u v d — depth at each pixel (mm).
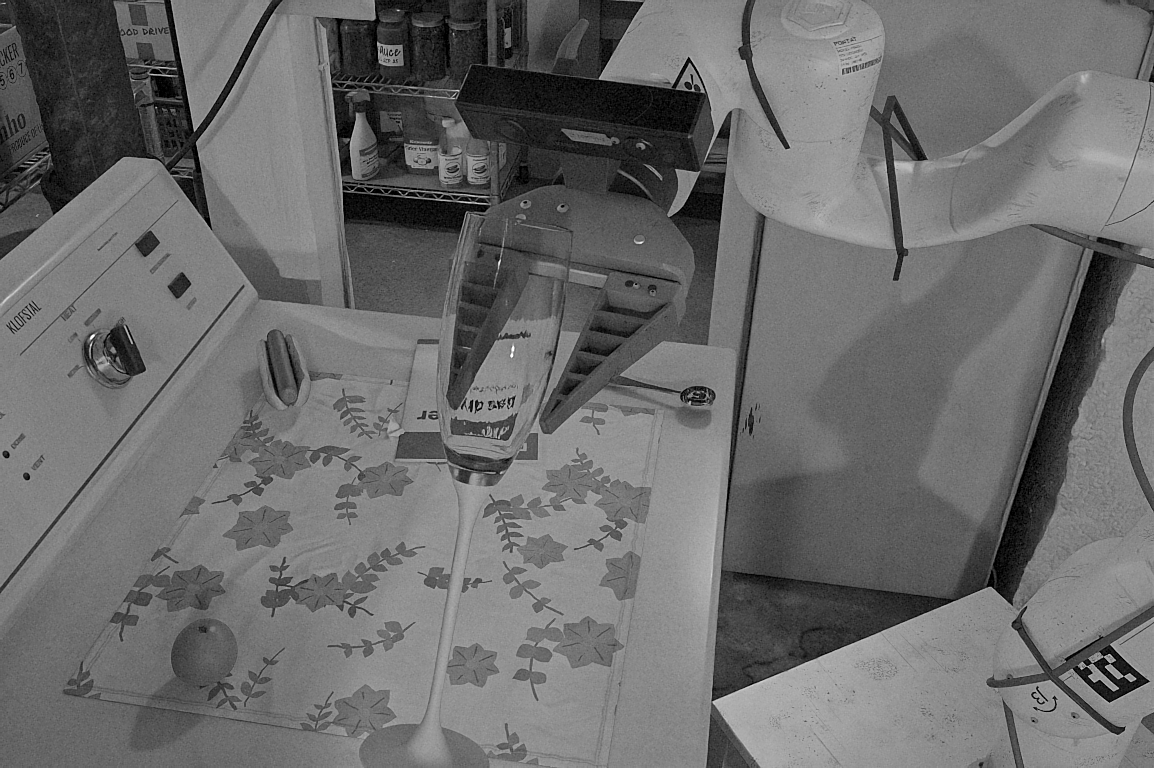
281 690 877
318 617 940
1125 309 1614
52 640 915
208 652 852
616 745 843
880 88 1664
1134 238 603
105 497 1051
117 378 1089
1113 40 1574
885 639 1179
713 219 3572
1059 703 774
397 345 1281
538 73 549
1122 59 1586
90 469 1039
